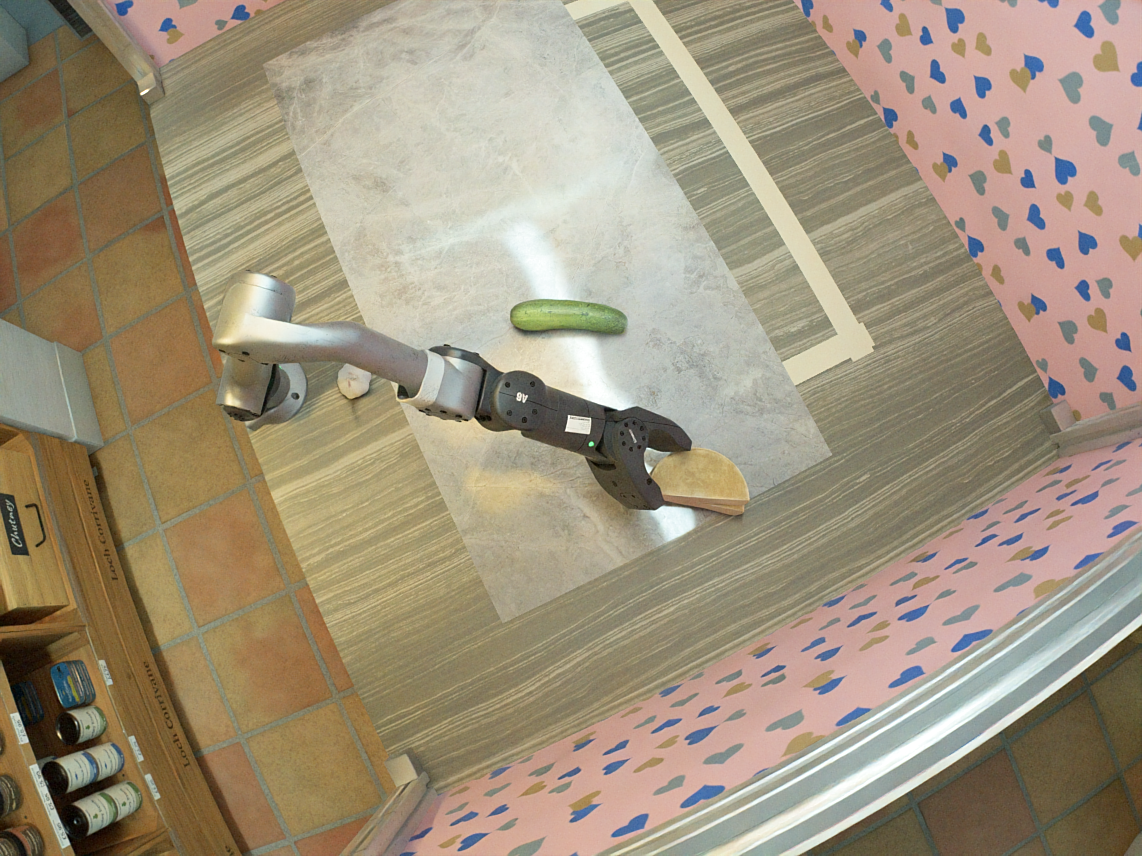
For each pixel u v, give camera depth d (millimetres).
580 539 1019
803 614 998
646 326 1074
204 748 1721
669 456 956
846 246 1098
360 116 1146
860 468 1035
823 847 1669
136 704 1501
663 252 1096
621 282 1087
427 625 1000
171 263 1968
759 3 1186
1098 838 1644
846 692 610
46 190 2029
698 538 1019
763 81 1154
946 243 1099
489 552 1017
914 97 1034
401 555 1017
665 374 1061
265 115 1152
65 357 1818
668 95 1148
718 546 1017
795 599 1002
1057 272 921
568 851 551
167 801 1419
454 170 1124
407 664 990
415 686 984
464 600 1006
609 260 1094
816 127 1137
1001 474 1031
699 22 1177
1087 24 669
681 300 1081
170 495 1844
